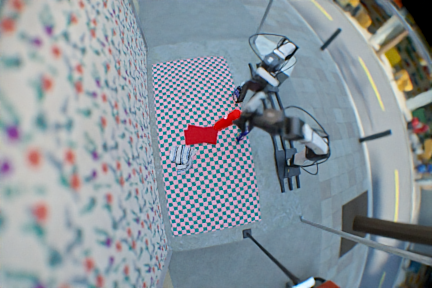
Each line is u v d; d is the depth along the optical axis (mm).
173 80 997
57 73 181
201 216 914
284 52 499
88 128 298
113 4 354
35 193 139
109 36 377
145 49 993
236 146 953
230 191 927
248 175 936
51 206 165
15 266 71
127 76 583
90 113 307
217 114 972
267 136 960
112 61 423
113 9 365
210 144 954
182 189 929
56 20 131
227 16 2063
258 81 502
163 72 1005
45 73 151
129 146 560
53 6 105
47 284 105
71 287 144
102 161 351
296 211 912
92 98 315
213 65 1011
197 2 2119
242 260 1685
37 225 129
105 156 370
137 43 755
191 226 908
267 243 1703
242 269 1671
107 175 367
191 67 1008
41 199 148
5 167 92
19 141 116
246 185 930
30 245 106
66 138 221
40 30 105
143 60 911
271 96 968
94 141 322
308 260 1660
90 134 306
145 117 864
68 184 216
